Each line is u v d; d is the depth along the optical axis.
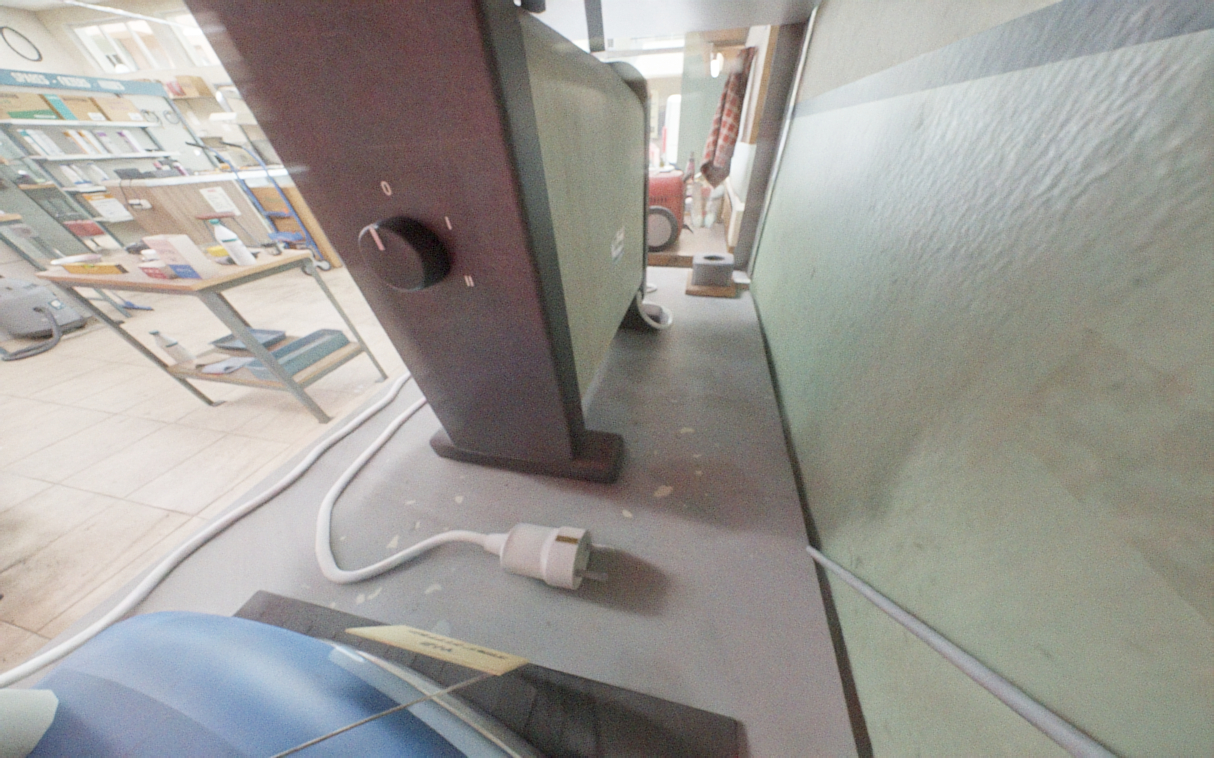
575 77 0.171
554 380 0.189
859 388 0.209
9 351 2.378
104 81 3.945
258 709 0.113
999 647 0.106
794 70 0.483
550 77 0.143
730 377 0.389
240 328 1.312
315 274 1.546
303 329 2.564
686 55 4.501
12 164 5.542
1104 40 0.098
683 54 4.608
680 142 3.344
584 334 0.231
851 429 0.212
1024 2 0.127
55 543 1.201
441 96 0.108
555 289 0.166
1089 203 0.097
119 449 1.573
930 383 0.150
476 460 0.281
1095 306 0.092
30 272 2.578
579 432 0.239
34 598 1.054
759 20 0.439
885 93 0.225
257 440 1.602
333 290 3.240
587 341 0.240
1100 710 0.081
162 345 1.600
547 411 0.209
